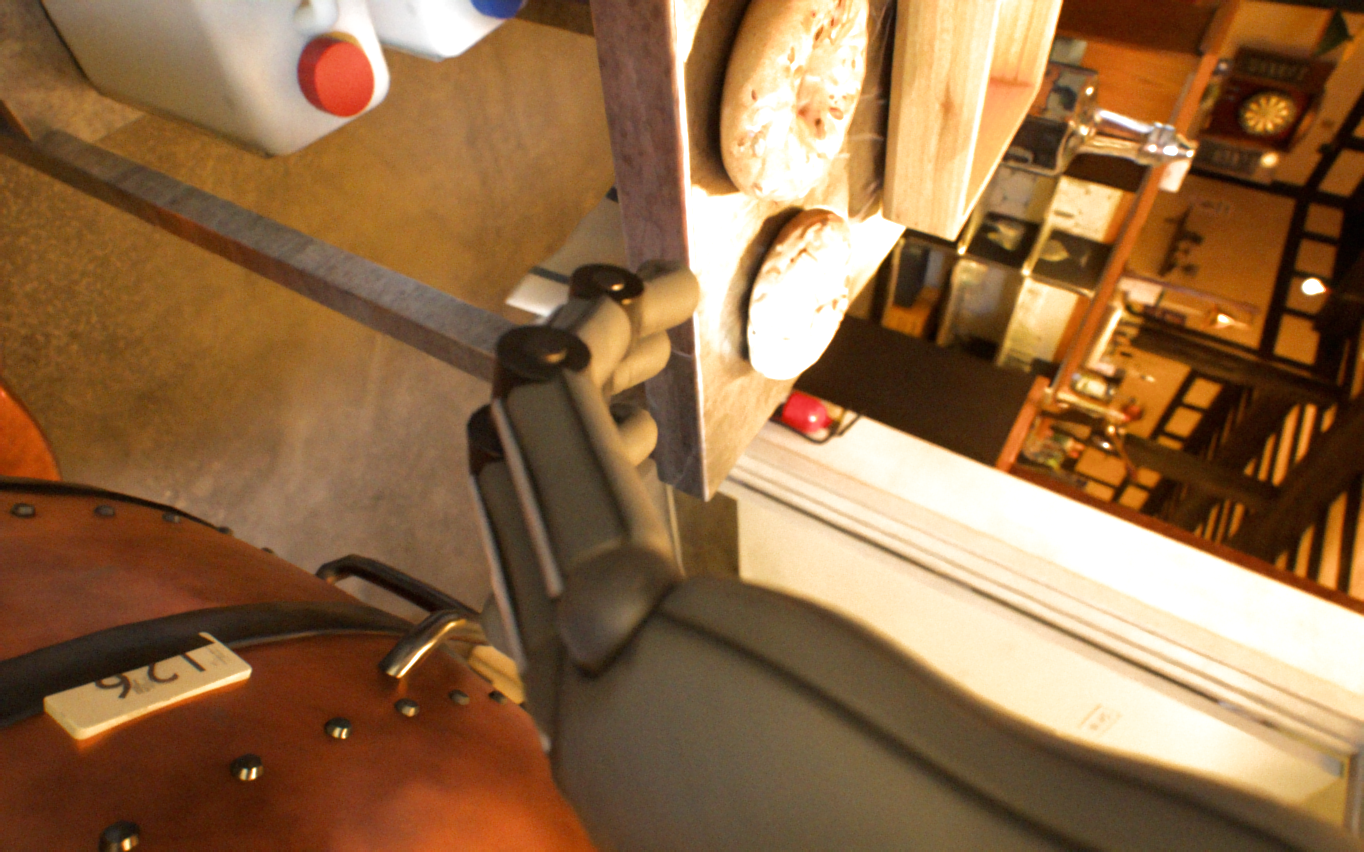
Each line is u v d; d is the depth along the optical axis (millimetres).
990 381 2848
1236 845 58
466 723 257
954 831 62
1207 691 2104
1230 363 6873
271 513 1360
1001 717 71
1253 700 2020
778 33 271
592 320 116
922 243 3889
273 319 1218
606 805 81
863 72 326
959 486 2390
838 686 69
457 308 515
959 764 65
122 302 1021
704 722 70
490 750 249
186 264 1072
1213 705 2101
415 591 366
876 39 402
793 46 274
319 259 555
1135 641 2120
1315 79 7453
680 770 71
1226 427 10101
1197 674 2069
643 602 79
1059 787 63
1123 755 68
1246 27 7573
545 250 1726
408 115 1287
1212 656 2011
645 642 75
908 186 487
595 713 79
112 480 1100
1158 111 3310
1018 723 71
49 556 250
